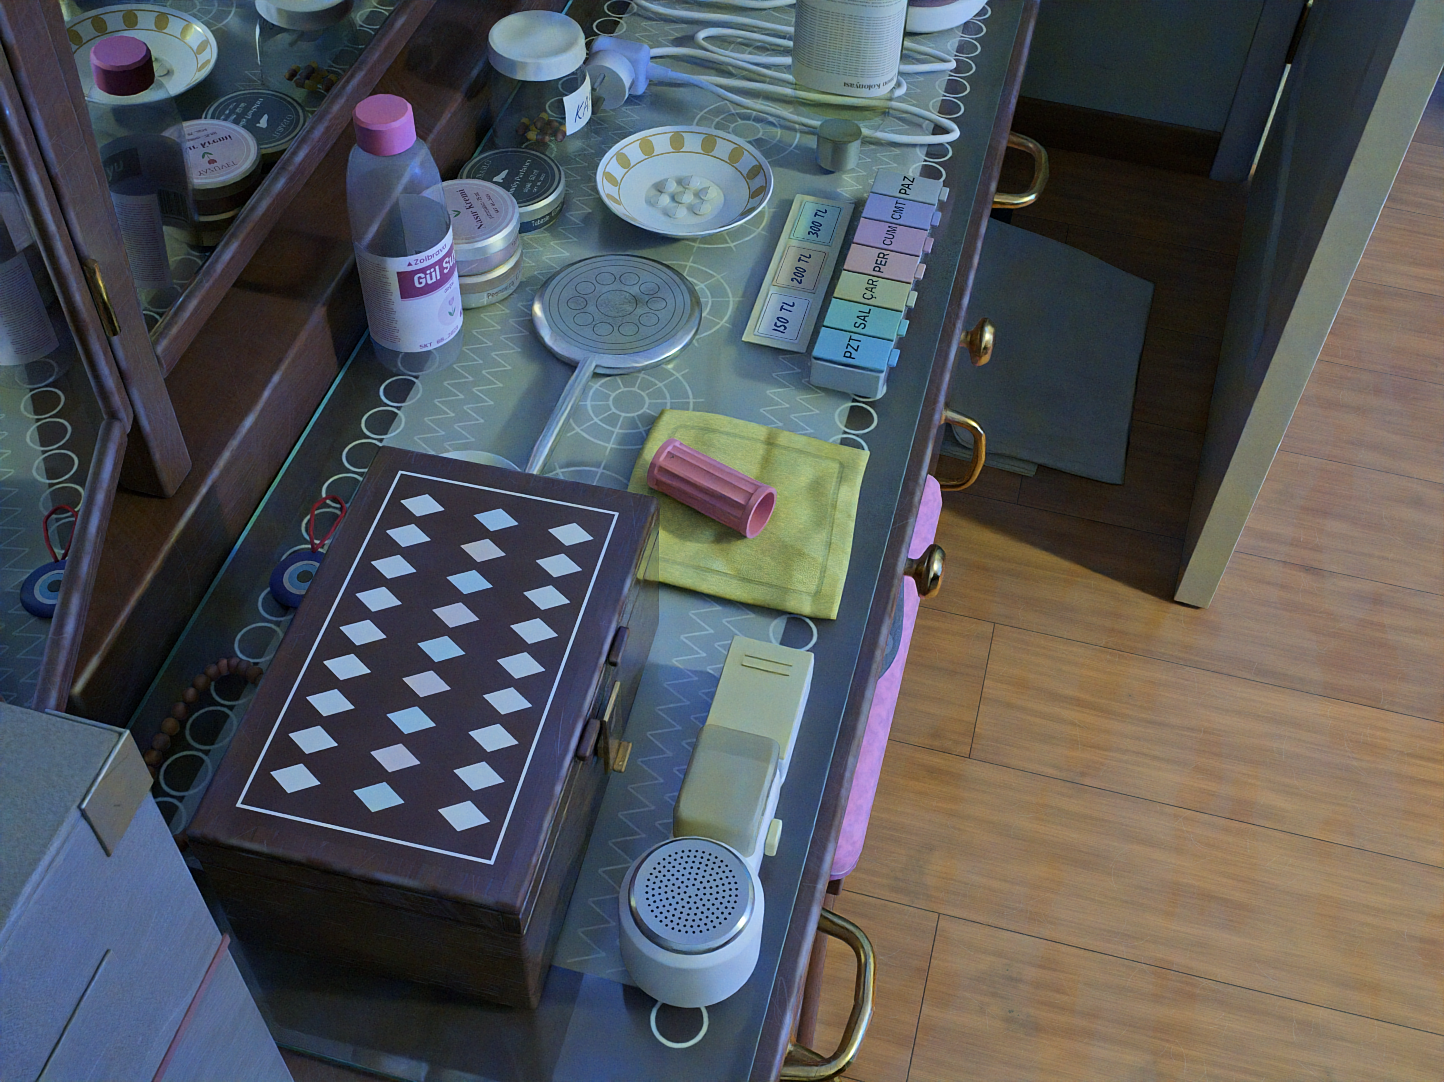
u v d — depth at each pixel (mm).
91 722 346
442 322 912
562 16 1047
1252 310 1826
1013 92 1164
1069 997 1507
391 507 740
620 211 1020
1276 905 1577
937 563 951
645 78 1123
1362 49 1494
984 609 1811
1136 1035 1484
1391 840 1630
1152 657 1774
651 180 1060
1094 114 2329
